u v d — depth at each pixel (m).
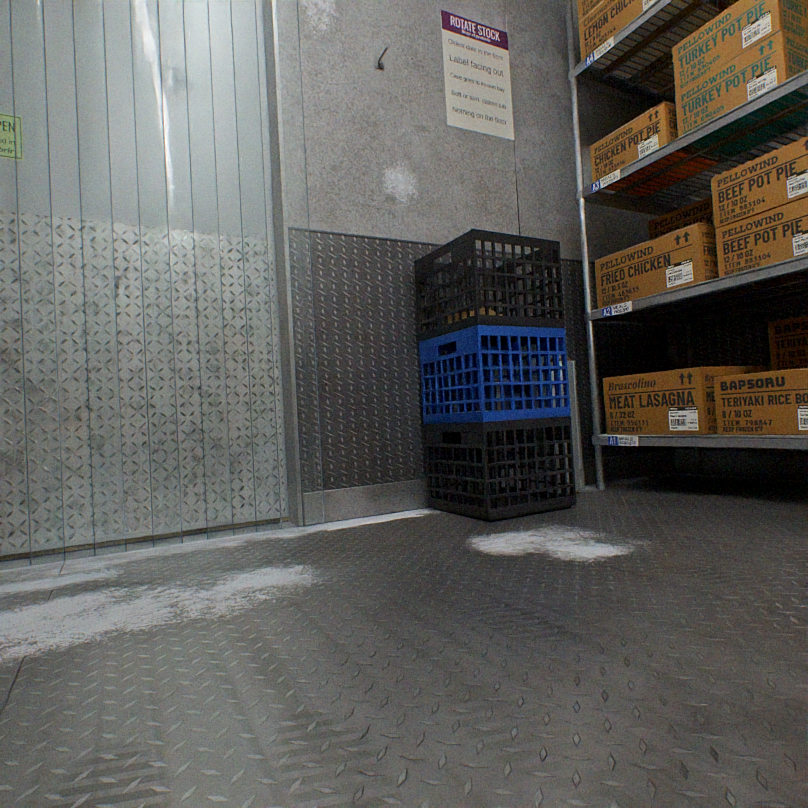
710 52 1.634
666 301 1.756
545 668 0.647
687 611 0.798
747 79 1.537
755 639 0.693
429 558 1.179
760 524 1.319
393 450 1.795
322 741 0.525
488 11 2.076
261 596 0.981
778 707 0.538
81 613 0.944
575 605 0.848
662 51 1.997
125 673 0.698
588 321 2.047
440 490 1.733
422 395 1.808
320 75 1.742
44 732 0.569
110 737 0.553
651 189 2.100
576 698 0.576
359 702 0.593
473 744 0.506
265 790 0.459
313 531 1.544
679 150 1.797
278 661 0.708
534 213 2.132
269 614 0.886
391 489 1.771
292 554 1.286
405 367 1.831
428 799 0.437
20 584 1.157
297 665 0.693
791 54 1.474
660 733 0.507
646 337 2.398
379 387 1.783
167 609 0.939
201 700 0.618
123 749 0.530
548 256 1.730
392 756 0.495
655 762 0.466
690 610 0.801
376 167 1.819
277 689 0.633
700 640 0.699
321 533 1.510
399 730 0.536
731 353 2.202
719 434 1.634
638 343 2.372
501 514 1.536
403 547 1.292
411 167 1.882
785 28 1.473
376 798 0.442
